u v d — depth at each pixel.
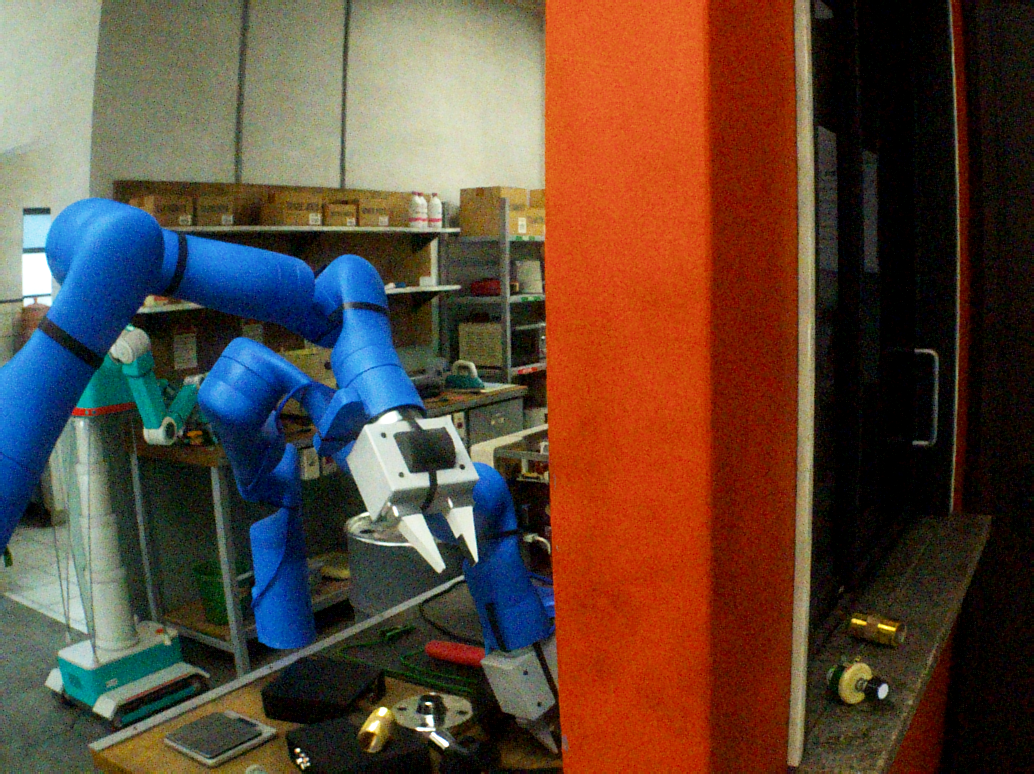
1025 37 1.898
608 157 0.641
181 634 3.420
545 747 1.193
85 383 0.724
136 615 3.197
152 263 0.747
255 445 1.158
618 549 0.672
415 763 1.088
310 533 4.451
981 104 1.898
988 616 2.070
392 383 0.951
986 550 2.004
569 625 0.695
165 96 3.465
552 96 0.651
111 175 3.262
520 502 1.656
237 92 3.838
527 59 6.000
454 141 5.368
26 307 5.295
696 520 0.646
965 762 2.096
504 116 5.815
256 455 1.208
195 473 3.774
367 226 4.431
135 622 3.193
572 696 0.703
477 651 1.415
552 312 0.670
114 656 2.870
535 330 5.563
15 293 5.363
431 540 0.894
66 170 3.229
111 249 0.706
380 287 1.025
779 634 0.806
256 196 3.998
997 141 1.927
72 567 4.493
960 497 1.971
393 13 4.757
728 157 0.647
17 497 0.674
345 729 1.129
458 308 5.516
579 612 0.691
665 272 0.634
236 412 1.057
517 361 5.403
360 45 4.553
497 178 5.797
